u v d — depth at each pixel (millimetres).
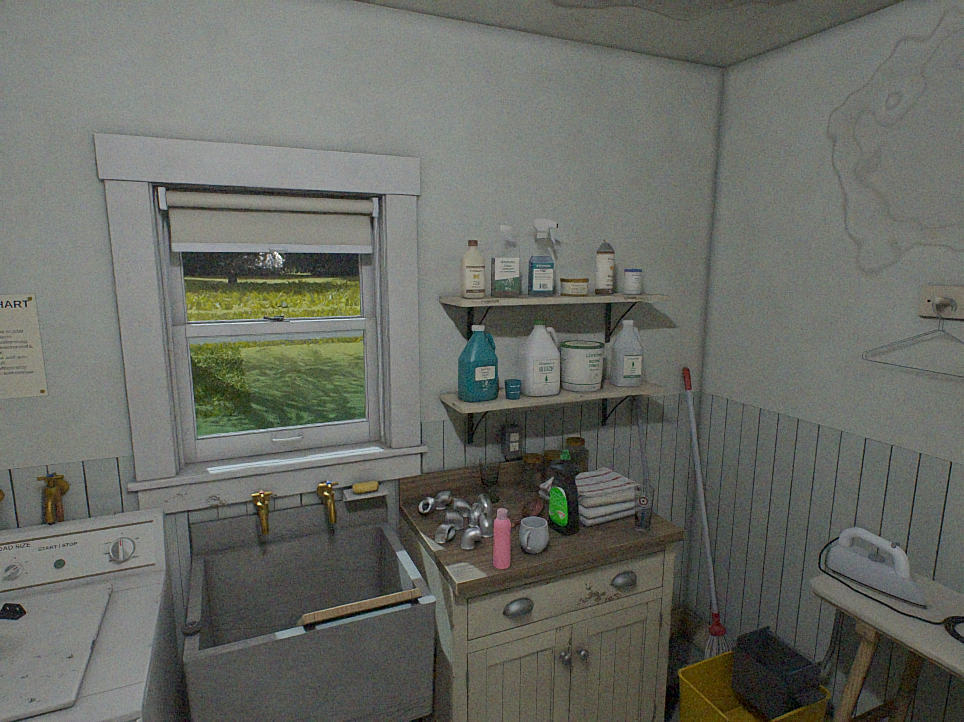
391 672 1583
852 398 1984
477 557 1730
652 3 1782
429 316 2043
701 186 2436
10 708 1111
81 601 1456
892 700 1821
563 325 2273
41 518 1668
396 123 1888
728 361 2466
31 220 1546
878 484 1924
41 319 1590
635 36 2046
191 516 1833
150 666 1278
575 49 2101
